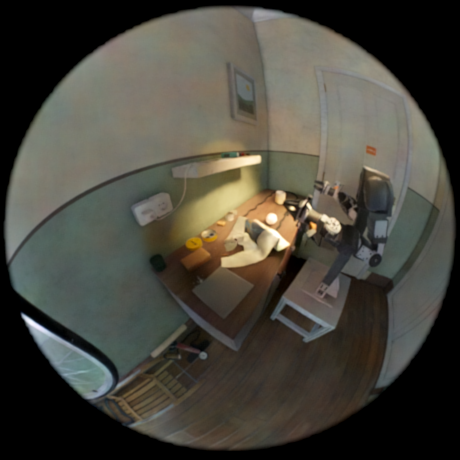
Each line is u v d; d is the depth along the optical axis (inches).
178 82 11.83
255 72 22.96
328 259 51.24
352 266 43.97
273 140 41.89
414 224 16.68
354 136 23.65
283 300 29.05
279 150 42.82
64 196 6.88
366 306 30.58
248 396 16.17
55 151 3.77
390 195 7.24
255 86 24.65
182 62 9.40
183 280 17.77
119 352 14.29
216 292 15.85
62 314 5.68
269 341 31.60
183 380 20.42
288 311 39.68
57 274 6.46
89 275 11.11
